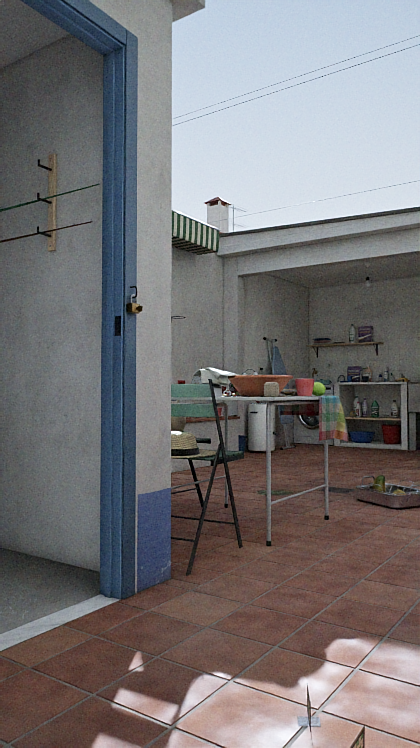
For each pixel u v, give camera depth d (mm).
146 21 2250
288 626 1831
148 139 2246
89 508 2432
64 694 1418
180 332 6179
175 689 1442
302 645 1693
